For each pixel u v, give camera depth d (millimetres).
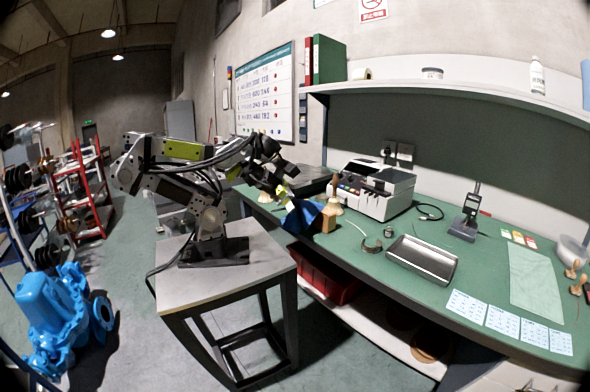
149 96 8116
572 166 296
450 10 544
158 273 428
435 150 855
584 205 245
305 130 1583
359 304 1010
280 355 886
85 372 361
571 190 311
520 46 360
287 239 2026
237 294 431
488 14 407
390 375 707
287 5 1334
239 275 461
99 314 685
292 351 691
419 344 652
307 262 1113
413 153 943
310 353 900
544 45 249
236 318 1116
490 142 626
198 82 3872
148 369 620
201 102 3878
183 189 412
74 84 4860
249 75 2037
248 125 2295
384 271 461
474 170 717
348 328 1054
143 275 1342
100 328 679
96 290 1014
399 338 760
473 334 245
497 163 618
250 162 467
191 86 4500
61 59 3084
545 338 119
